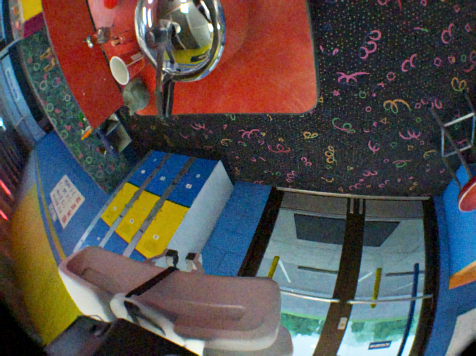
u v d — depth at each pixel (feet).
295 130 4.699
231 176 6.819
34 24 2.727
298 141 4.887
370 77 3.175
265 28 1.159
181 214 4.599
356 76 3.290
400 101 3.160
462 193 1.548
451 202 3.240
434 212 3.728
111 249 3.818
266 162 5.876
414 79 2.751
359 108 3.677
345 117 3.947
